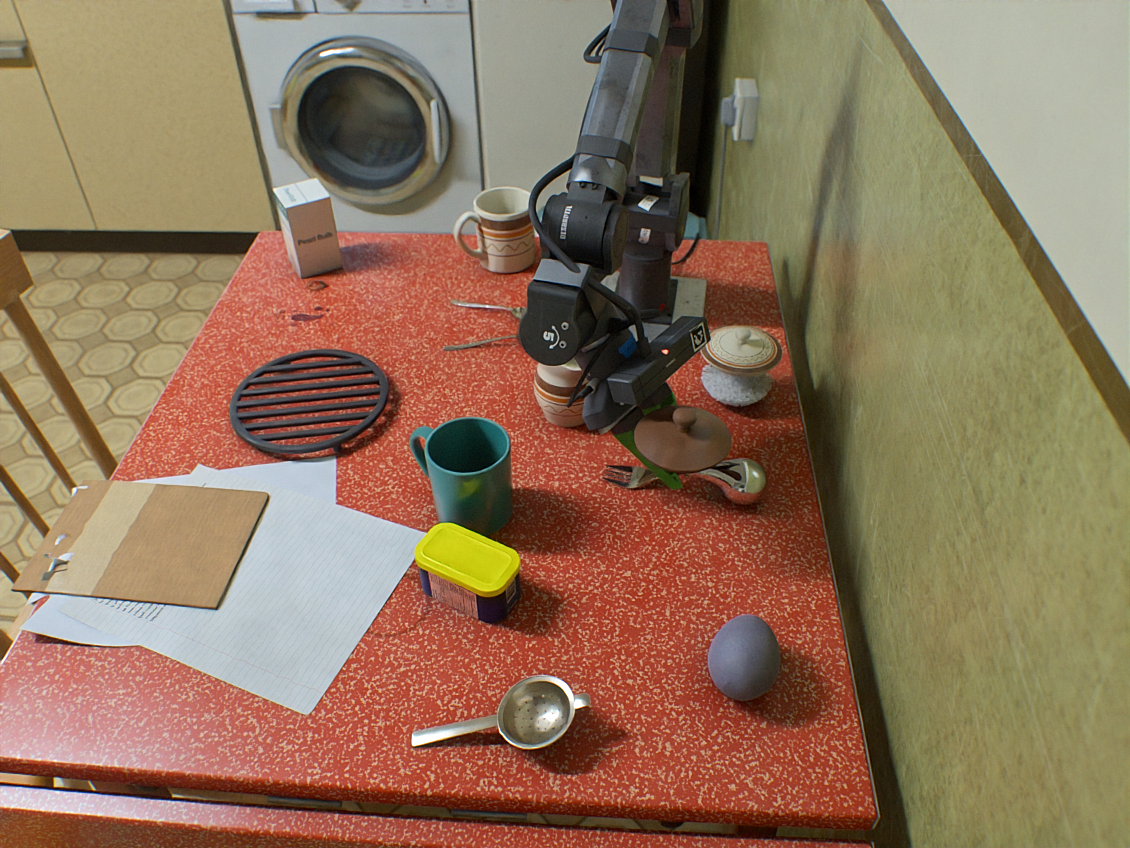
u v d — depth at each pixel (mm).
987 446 586
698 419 832
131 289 2616
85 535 901
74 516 922
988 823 556
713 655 745
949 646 637
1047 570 497
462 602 821
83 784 1317
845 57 997
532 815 1449
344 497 943
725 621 821
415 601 842
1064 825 463
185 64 2284
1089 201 463
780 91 1414
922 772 679
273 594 848
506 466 861
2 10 2215
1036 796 496
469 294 1221
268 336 1157
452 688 773
